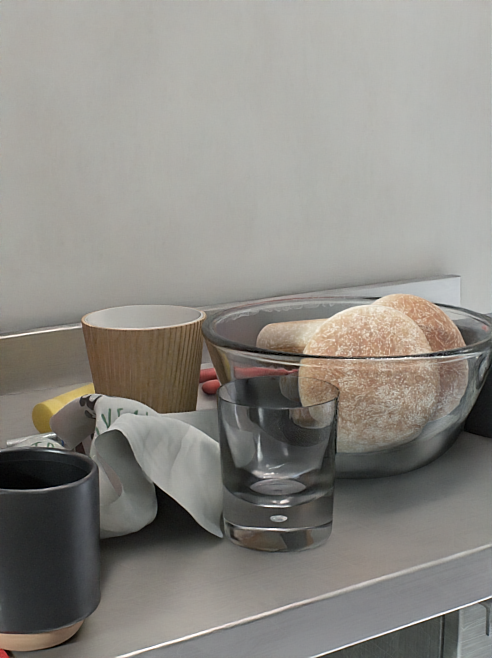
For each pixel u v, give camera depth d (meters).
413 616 0.743
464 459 0.943
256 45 1.256
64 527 0.611
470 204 1.471
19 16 1.106
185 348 0.933
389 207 1.399
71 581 0.620
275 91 1.280
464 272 1.487
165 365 0.928
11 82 1.114
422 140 1.409
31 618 0.612
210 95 1.236
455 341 0.928
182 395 0.946
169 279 1.249
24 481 0.676
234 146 1.264
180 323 1.000
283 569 0.736
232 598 0.696
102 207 1.190
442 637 0.836
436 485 0.884
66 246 1.176
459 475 0.906
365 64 1.341
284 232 1.321
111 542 0.780
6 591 0.608
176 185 1.233
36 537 0.604
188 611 0.679
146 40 1.184
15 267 1.150
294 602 0.690
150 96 1.198
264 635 0.678
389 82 1.365
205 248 1.267
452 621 0.821
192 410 0.966
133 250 1.219
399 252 1.421
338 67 1.321
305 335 0.924
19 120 1.125
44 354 1.153
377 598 0.723
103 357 0.931
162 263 1.241
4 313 1.152
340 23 1.312
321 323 0.928
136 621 0.667
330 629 0.705
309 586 0.711
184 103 1.221
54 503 0.605
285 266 1.330
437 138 1.422
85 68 1.153
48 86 1.135
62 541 0.611
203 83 1.229
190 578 0.724
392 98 1.372
